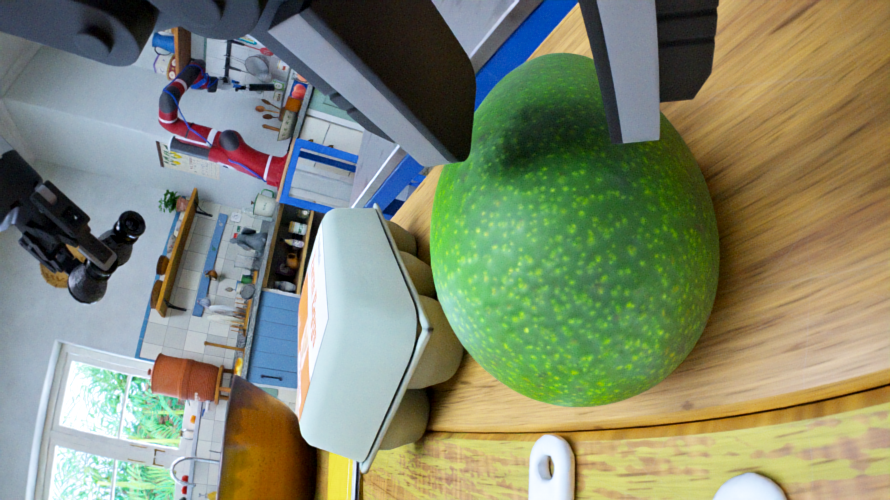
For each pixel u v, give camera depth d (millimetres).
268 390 2098
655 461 89
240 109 2538
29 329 1875
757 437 68
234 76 2432
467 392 182
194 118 2340
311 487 417
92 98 2006
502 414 155
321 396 169
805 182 70
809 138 70
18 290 1909
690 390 87
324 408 171
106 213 2439
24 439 1607
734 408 76
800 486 55
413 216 308
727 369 80
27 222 274
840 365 56
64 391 1968
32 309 1929
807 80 71
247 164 1783
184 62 2155
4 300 1829
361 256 206
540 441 122
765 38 82
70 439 1857
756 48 84
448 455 182
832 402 56
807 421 59
